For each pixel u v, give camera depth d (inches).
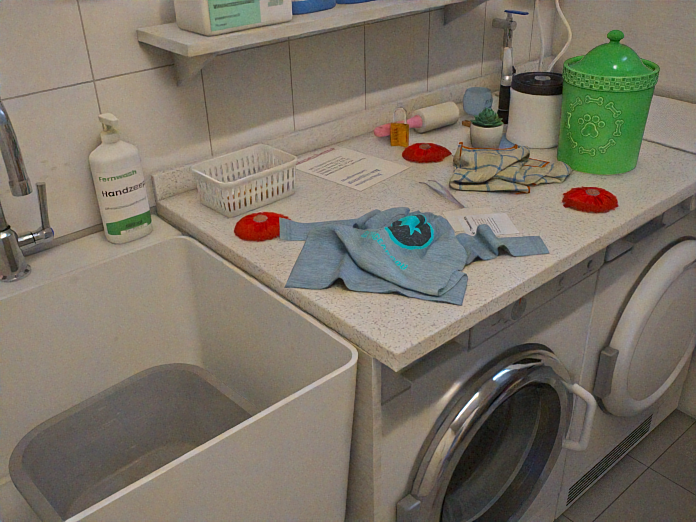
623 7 69.66
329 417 36.05
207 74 50.78
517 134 58.58
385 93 63.16
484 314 38.71
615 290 56.73
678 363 69.27
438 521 46.73
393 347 35.07
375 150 58.93
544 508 64.13
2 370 43.32
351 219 47.55
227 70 51.74
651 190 50.43
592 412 53.48
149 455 46.99
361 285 40.10
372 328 36.54
